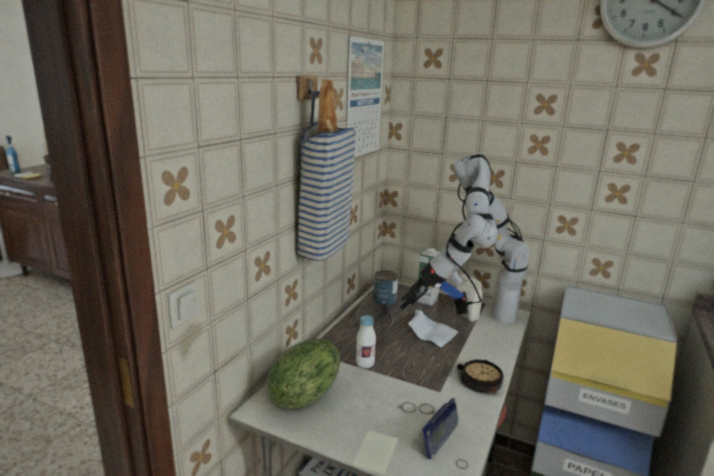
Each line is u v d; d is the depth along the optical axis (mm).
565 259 1949
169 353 1135
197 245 1157
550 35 1748
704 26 1556
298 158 1495
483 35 1844
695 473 1436
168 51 983
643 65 1655
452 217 2103
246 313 1387
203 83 1084
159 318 1087
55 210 3368
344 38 1625
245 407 1397
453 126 1990
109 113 873
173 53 995
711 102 1604
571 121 1798
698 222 1717
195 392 1244
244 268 1342
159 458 1147
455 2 1853
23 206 3518
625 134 1736
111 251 950
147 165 985
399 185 2167
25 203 3497
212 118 1129
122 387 1069
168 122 1014
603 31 1676
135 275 989
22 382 2637
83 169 906
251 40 1205
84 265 1001
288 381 1316
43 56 875
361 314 1940
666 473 1735
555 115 1816
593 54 1708
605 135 1764
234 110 1193
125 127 908
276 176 1405
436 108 1998
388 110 2076
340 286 1942
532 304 2060
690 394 1631
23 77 3819
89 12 814
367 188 2017
